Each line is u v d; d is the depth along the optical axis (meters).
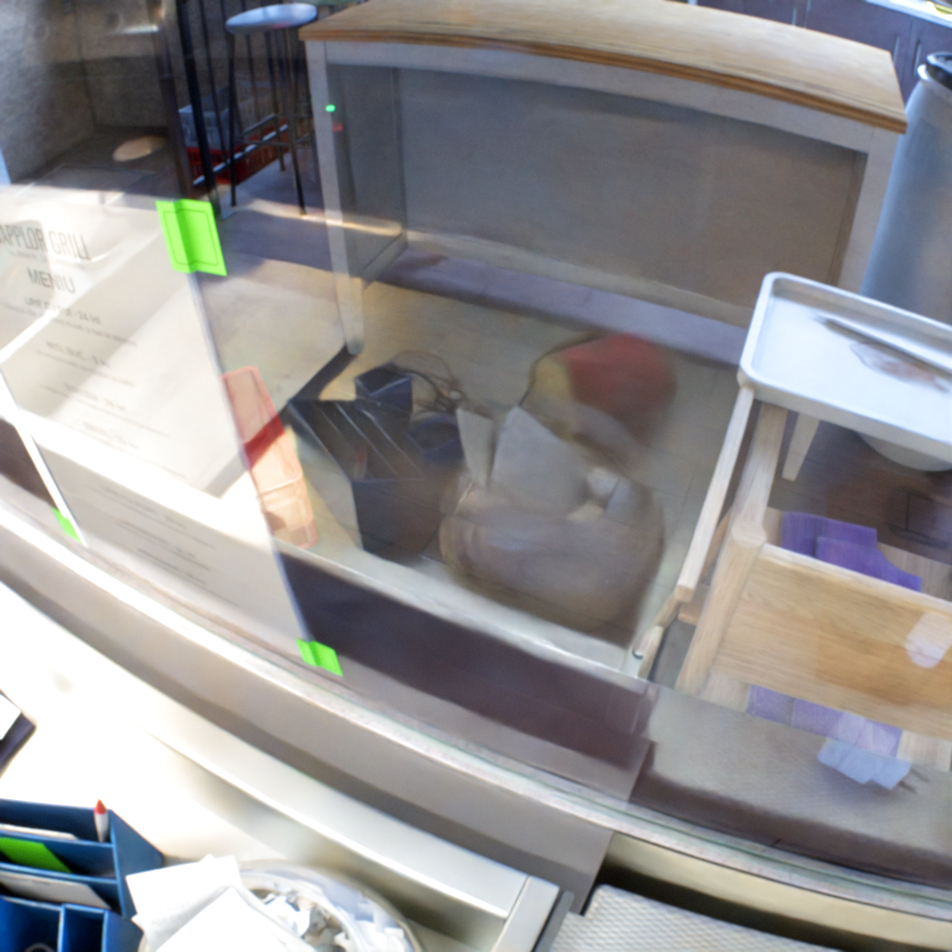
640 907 0.407
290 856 0.466
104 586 0.571
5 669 0.567
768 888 0.431
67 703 0.515
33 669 0.509
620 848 0.473
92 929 0.382
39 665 0.488
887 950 0.445
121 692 0.453
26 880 0.395
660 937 0.391
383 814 0.404
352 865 0.409
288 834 0.427
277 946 0.329
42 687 0.532
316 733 0.497
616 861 0.494
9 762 0.504
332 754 0.486
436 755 0.478
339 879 0.448
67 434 0.425
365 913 0.402
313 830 0.397
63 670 0.463
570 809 0.449
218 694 0.516
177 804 0.495
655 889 0.508
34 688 0.556
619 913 0.405
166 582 0.499
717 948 0.382
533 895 0.368
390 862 0.383
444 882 0.374
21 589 0.575
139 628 0.553
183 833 0.479
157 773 0.499
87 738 0.528
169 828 0.481
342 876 0.439
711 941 0.386
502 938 0.351
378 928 0.370
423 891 0.383
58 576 0.587
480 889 0.371
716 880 0.452
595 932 0.397
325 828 0.396
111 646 0.540
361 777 0.474
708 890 0.471
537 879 0.375
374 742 0.493
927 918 0.373
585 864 0.430
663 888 0.500
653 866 0.475
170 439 0.366
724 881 0.449
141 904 0.304
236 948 0.315
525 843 0.441
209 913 0.313
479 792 0.467
